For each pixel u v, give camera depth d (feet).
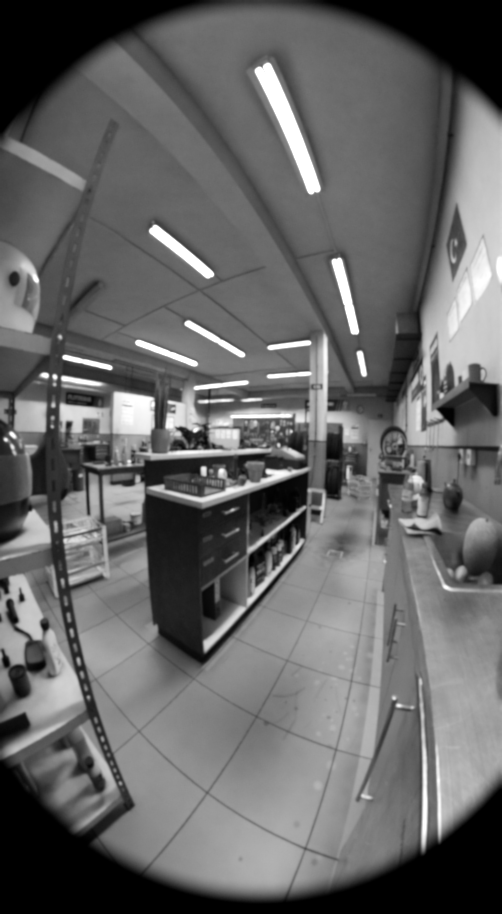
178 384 37.996
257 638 5.347
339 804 1.865
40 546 1.398
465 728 0.571
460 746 0.511
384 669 3.259
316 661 4.618
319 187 6.099
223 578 6.248
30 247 1.773
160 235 8.190
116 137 4.036
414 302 11.488
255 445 39.957
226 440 34.847
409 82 2.512
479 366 3.332
